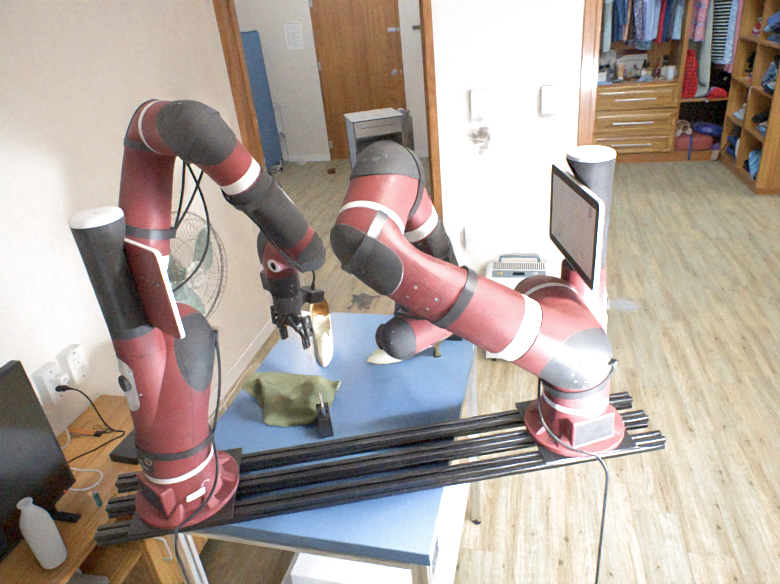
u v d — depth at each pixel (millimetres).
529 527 2101
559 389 1167
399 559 1071
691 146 5785
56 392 1877
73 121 1982
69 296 1978
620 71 5805
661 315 3302
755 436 2400
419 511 1134
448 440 1305
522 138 2733
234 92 2931
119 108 2202
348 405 1451
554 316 897
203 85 2764
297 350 1704
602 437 1198
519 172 2811
